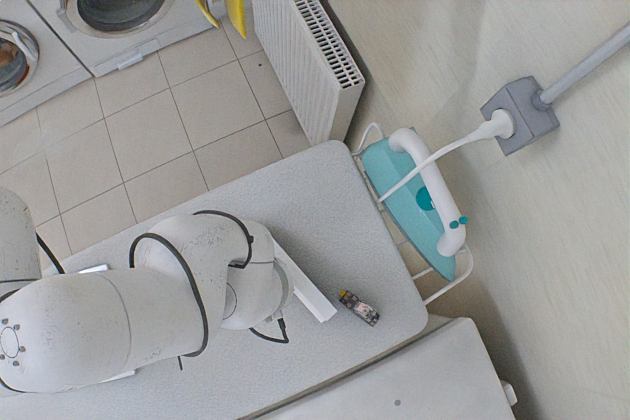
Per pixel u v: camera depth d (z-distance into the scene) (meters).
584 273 0.480
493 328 0.838
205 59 1.659
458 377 0.651
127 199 1.511
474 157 0.652
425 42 0.635
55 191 1.491
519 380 0.795
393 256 0.658
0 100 1.364
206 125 1.598
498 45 0.471
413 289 0.650
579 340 0.536
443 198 0.557
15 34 1.074
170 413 0.577
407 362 0.652
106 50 1.460
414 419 0.631
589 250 0.456
